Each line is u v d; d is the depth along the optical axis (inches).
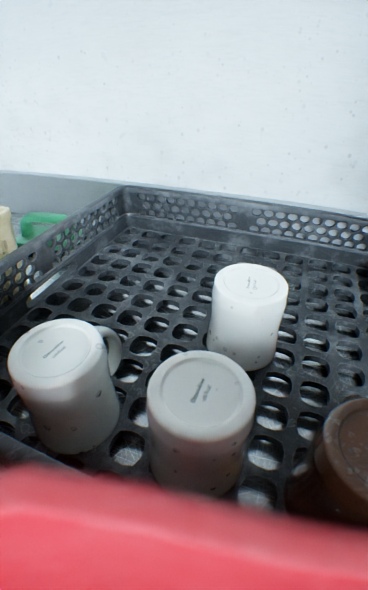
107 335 11.52
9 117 26.50
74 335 10.21
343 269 20.80
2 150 28.85
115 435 11.09
